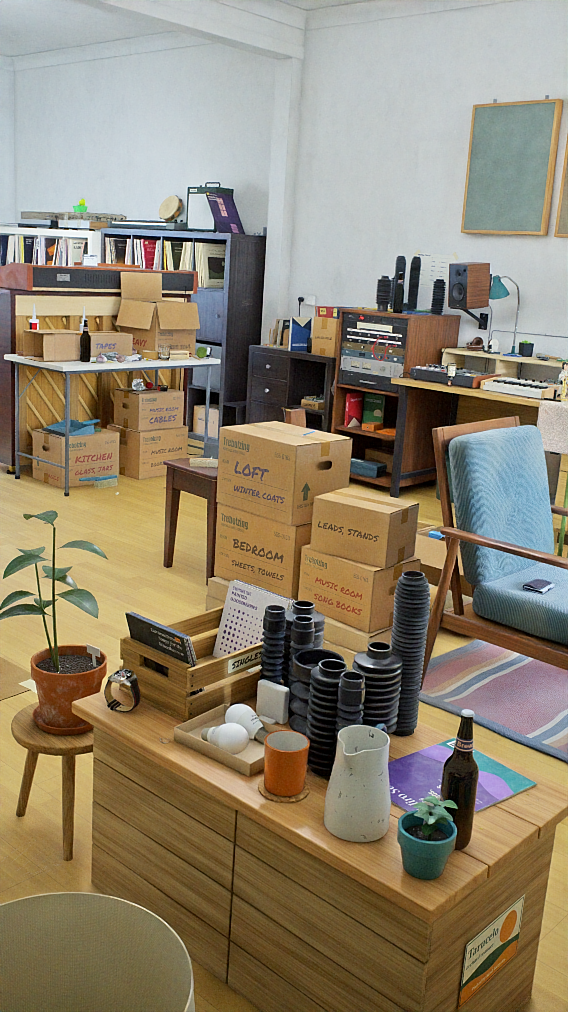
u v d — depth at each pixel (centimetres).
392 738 197.8
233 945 185.7
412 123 616.1
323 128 664.2
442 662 347.5
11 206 922.9
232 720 191.9
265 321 711.0
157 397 595.8
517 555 290.6
